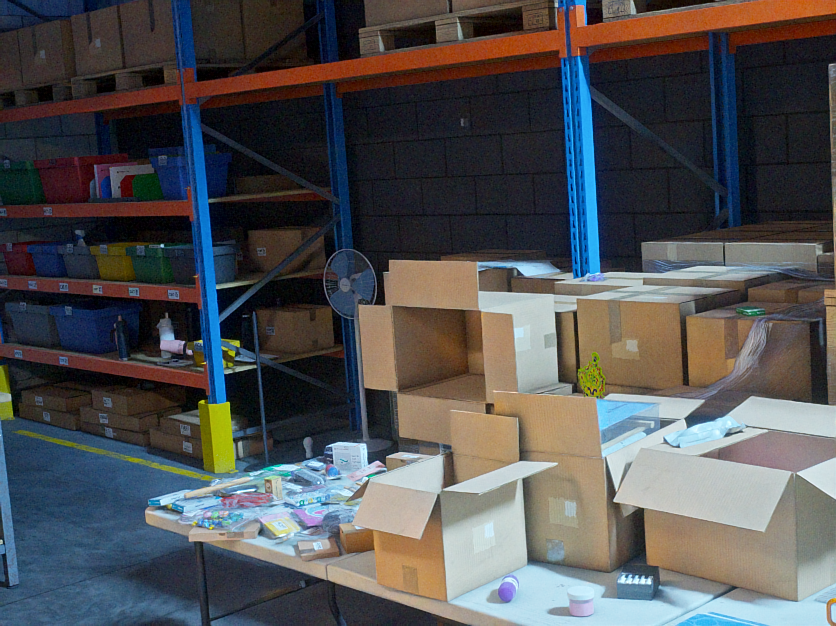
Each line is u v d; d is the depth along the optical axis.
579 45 5.188
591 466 3.114
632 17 5.059
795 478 2.825
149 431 8.244
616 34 5.049
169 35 7.451
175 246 7.901
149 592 5.488
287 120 8.692
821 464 2.880
